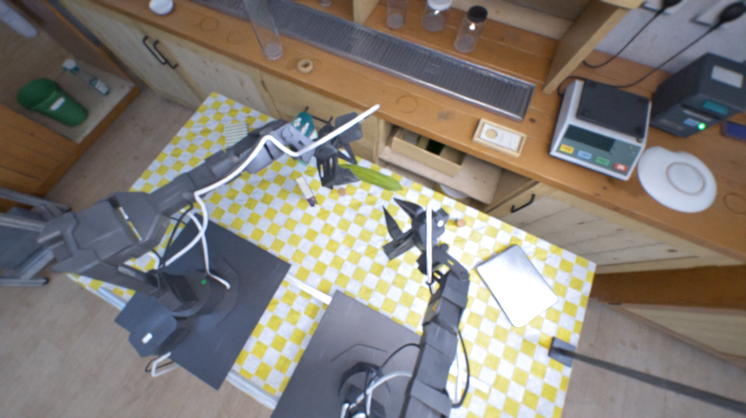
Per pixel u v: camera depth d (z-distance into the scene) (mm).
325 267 754
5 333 1383
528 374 663
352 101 849
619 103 730
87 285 747
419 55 878
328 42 920
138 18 1000
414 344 428
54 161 1553
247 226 796
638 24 800
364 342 667
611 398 1255
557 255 755
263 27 946
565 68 751
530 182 845
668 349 1317
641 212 714
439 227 393
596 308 1381
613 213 769
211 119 921
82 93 1741
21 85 1652
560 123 759
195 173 385
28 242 1316
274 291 709
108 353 1346
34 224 1238
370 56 879
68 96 1567
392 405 616
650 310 1116
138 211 350
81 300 1430
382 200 816
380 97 847
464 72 869
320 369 649
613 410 1240
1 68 1554
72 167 1689
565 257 753
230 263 735
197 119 921
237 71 1039
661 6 723
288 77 893
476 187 1132
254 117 921
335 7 981
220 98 949
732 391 1258
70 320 1398
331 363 645
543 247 763
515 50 902
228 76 1109
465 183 1139
